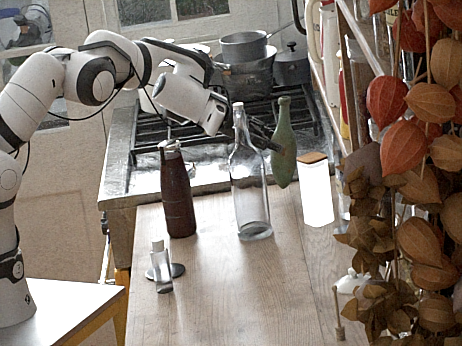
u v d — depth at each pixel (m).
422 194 1.300
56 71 3.179
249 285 3.093
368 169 1.308
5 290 3.163
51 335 3.090
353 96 2.407
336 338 2.769
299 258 3.197
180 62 3.521
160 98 3.473
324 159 3.335
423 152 1.246
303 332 2.826
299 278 3.089
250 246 3.313
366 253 1.344
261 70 4.260
